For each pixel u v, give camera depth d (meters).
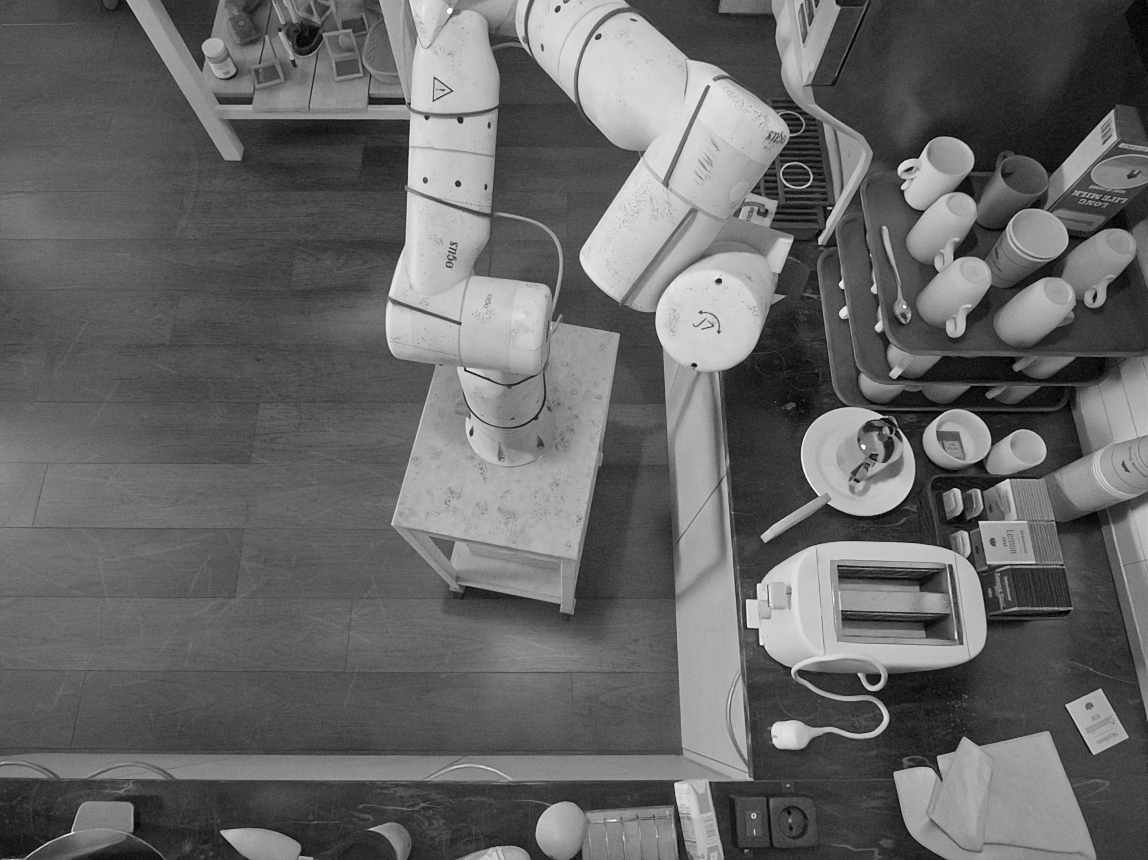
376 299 2.297
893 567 0.958
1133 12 0.844
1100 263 1.004
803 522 1.166
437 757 1.657
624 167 2.486
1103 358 1.141
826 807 1.025
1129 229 1.111
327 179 2.453
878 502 1.157
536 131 2.535
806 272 0.862
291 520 2.051
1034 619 1.060
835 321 1.286
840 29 0.902
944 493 1.152
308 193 2.433
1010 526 1.085
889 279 1.079
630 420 2.168
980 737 1.059
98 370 2.201
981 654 1.099
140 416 2.152
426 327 0.902
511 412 1.086
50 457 2.105
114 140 2.501
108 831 0.961
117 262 2.333
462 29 0.805
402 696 1.895
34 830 1.000
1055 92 0.994
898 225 1.112
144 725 1.861
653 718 1.885
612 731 1.873
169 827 1.005
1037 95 1.000
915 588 1.019
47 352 2.220
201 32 2.676
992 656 1.098
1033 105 1.017
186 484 2.082
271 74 2.299
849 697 1.067
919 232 1.060
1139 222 1.091
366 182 2.451
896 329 1.050
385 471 2.104
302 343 2.241
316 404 2.172
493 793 1.026
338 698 1.891
